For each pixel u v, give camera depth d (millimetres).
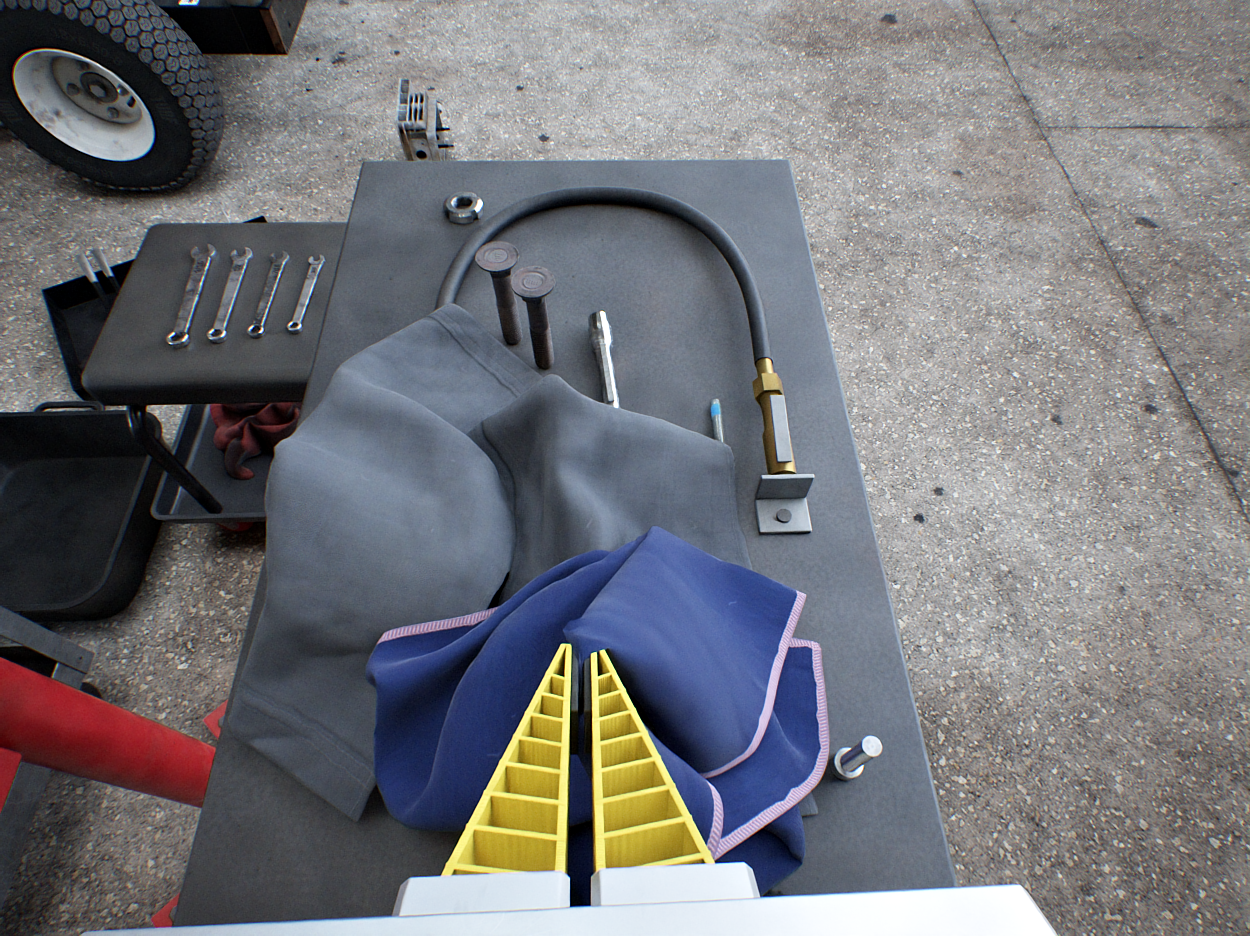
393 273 476
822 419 424
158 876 974
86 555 1205
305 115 1847
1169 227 1717
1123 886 1000
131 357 918
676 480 381
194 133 1536
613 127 1857
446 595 311
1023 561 1253
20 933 937
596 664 198
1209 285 1619
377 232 495
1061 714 1119
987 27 2163
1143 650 1176
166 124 1515
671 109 1905
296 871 298
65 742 556
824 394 434
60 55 1401
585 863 275
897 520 1288
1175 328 1549
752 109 1915
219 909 290
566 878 120
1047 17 2203
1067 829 1036
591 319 443
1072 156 1849
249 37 1538
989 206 1738
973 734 1100
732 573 360
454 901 114
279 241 1034
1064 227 1707
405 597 307
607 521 344
